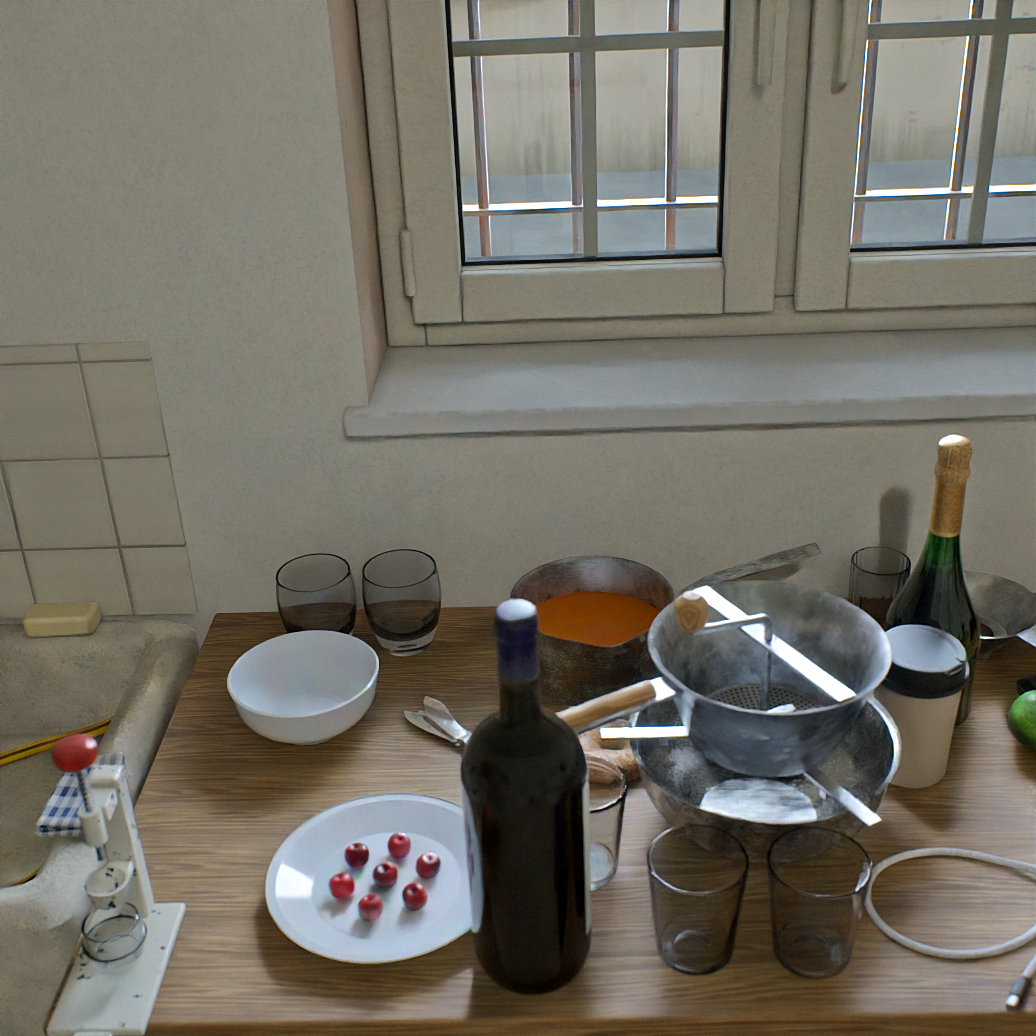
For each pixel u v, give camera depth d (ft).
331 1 4.313
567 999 3.498
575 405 4.814
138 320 4.754
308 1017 3.482
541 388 4.973
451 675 4.862
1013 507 5.043
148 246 4.622
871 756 4.072
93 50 4.311
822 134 4.913
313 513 5.118
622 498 5.059
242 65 4.324
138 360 4.793
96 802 3.494
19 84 4.368
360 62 4.930
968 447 4.062
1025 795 4.140
